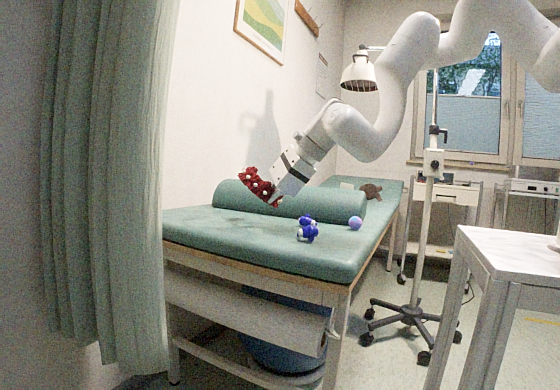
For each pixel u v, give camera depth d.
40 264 0.536
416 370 0.994
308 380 0.908
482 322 0.341
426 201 1.193
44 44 0.496
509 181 1.734
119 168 0.400
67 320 0.489
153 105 0.412
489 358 0.338
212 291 0.659
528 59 0.432
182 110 0.907
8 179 0.470
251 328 0.586
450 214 2.273
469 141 2.267
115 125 0.395
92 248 0.428
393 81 0.513
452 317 0.648
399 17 2.342
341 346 0.584
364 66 1.167
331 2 2.160
